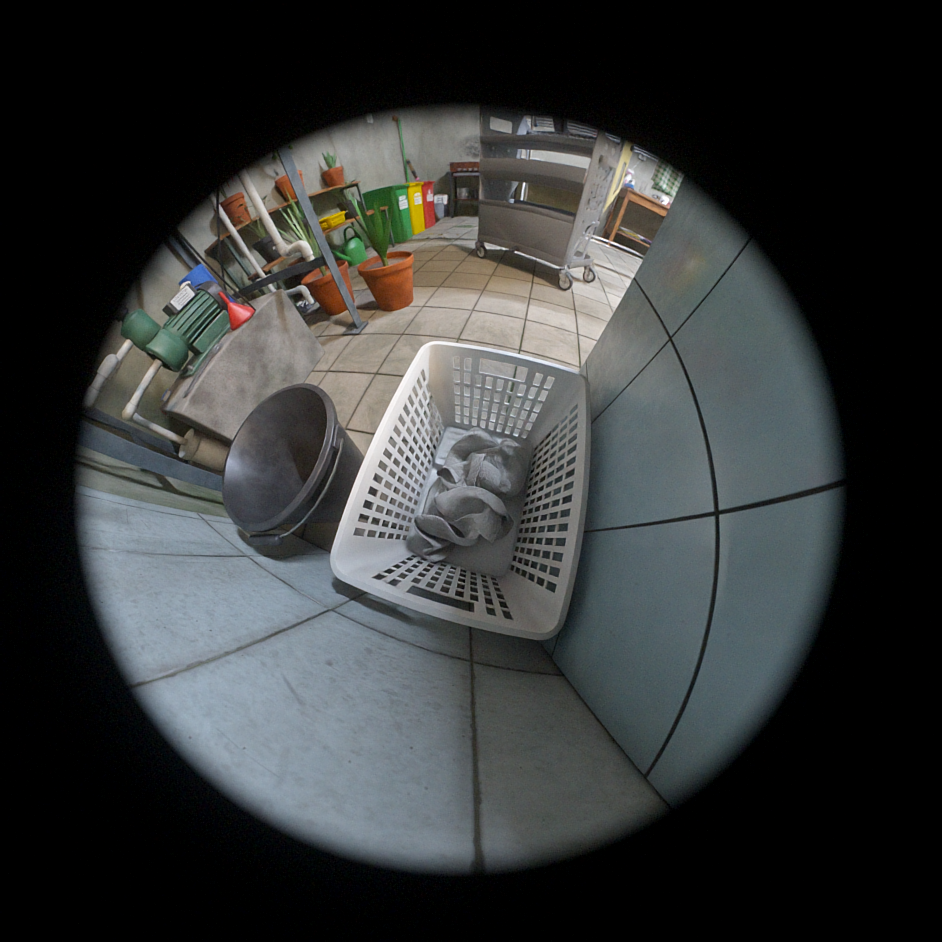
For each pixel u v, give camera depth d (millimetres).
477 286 797
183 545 146
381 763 57
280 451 378
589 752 72
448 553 448
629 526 173
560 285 782
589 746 78
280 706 66
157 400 378
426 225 1269
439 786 50
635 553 153
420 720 99
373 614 248
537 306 738
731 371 68
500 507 382
